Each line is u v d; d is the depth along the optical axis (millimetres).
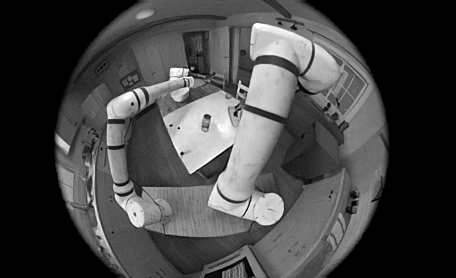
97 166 504
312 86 150
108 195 512
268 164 1436
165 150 1586
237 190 293
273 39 87
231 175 284
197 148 747
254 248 662
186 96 1034
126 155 1490
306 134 994
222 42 1628
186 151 734
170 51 1354
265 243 651
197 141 780
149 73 1487
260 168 244
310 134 865
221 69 2528
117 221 404
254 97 175
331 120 805
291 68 110
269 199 337
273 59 114
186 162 687
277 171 1367
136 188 1183
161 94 430
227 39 1440
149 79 1614
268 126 179
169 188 615
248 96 194
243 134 221
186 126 867
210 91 1199
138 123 2030
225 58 2042
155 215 364
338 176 485
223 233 459
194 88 1268
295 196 1121
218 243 845
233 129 838
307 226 433
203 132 826
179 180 1323
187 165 675
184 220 500
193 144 766
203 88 1260
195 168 664
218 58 2243
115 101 200
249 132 206
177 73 622
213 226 487
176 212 526
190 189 620
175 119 926
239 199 290
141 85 1779
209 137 798
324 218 319
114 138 265
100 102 624
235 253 685
